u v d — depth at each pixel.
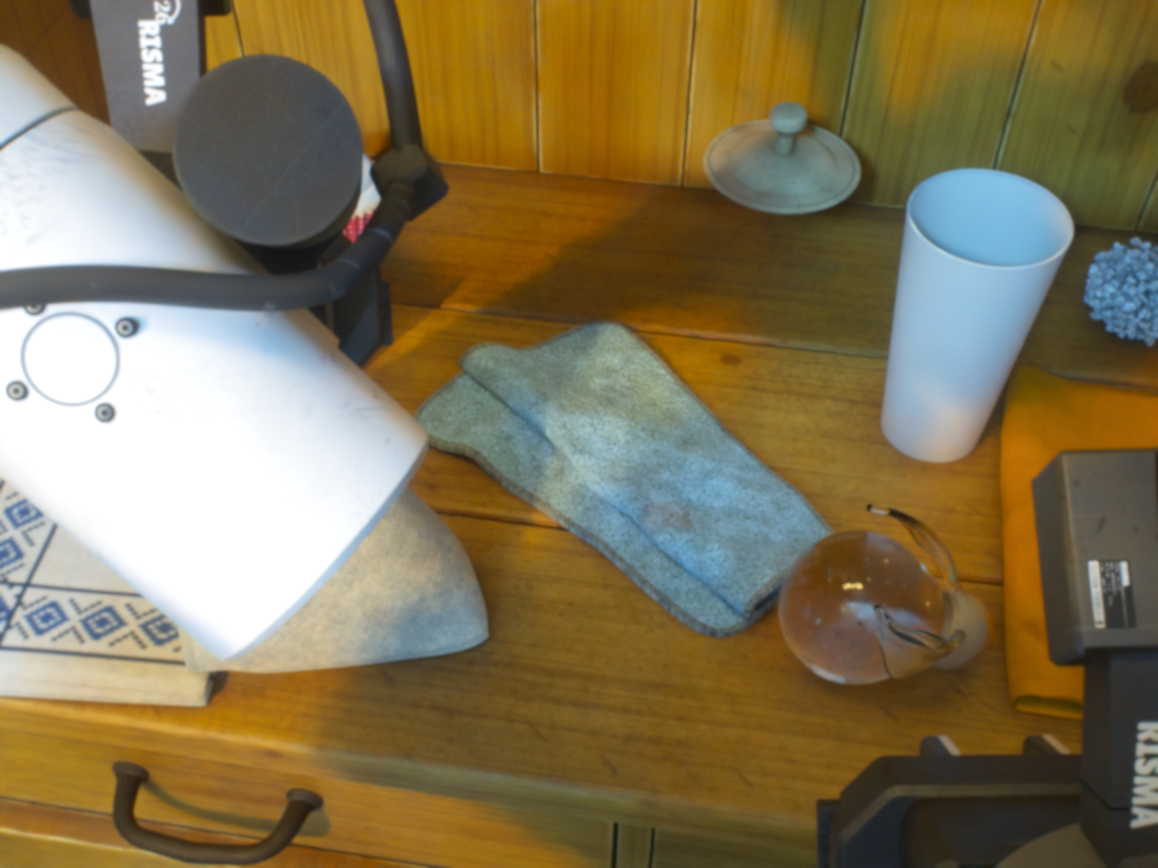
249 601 0.255
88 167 0.250
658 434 0.745
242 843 0.786
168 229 0.256
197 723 0.635
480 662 0.658
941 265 0.645
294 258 0.321
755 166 0.779
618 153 0.913
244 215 0.243
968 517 0.722
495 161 0.935
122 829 0.710
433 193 0.285
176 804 0.760
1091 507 0.269
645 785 0.612
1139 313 0.801
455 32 0.866
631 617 0.677
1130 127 0.836
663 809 0.610
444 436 0.755
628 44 0.852
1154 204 0.873
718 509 0.701
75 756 0.737
